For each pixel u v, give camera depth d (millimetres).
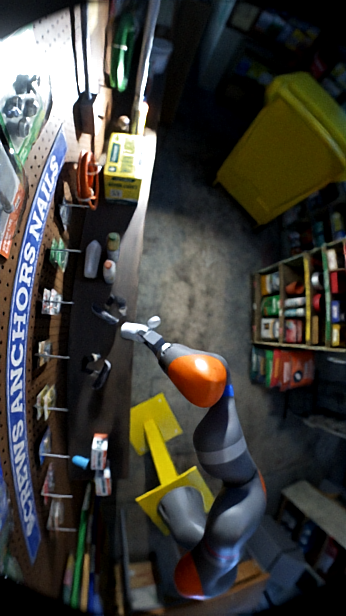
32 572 237
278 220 2308
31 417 396
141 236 877
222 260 2011
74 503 734
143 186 901
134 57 978
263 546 1452
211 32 1758
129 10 484
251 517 343
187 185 1989
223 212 2077
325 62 1373
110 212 847
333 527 1270
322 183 1208
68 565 436
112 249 690
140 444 1616
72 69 302
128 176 677
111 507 1478
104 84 571
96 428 750
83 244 804
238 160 1578
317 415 1830
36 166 310
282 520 1841
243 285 2055
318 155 1088
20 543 236
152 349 623
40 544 314
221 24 1417
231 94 2121
